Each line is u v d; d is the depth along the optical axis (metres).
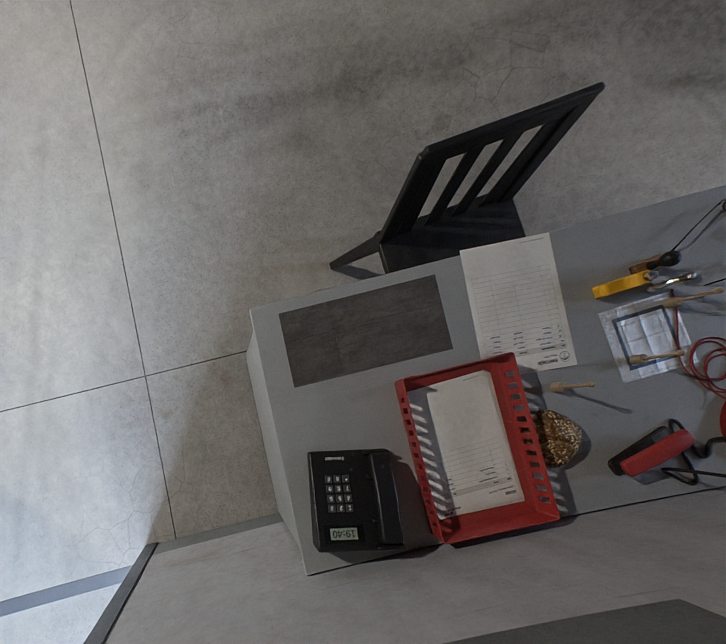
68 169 1.956
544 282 1.155
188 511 1.842
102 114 1.974
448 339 1.145
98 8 2.010
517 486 1.111
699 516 0.995
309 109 1.972
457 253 1.476
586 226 1.166
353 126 1.965
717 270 1.155
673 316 1.146
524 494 1.112
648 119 1.956
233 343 1.895
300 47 1.993
